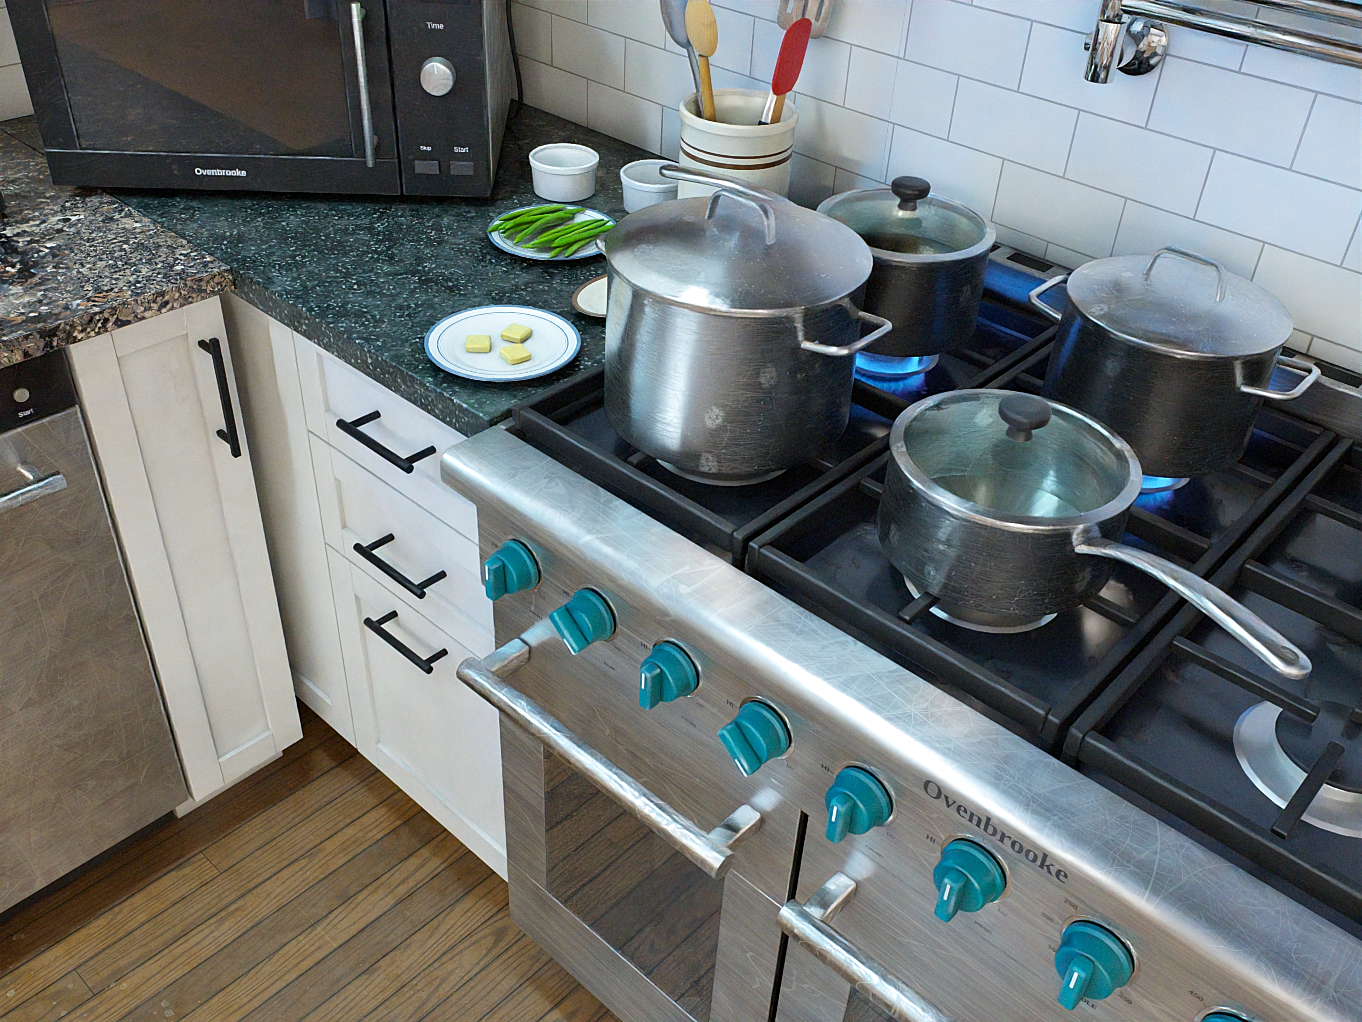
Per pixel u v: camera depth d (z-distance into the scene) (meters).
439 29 1.481
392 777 1.874
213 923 1.793
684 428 1.109
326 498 1.624
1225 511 1.193
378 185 1.592
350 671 1.813
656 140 1.787
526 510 1.115
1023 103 1.382
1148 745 0.941
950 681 0.958
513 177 1.704
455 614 1.511
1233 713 0.972
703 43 1.361
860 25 1.481
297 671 1.981
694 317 1.044
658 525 1.096
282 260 1.467
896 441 1.015
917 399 1.335
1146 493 1.212
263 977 1.728
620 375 1.136
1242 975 0.769
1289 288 1.269
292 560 1.810
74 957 1.740
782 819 1.129
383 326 1.349
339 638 1.793
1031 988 0.990
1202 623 1.058
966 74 1.414
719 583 1.035
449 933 1.798
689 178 1.385
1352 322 1.241
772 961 1.244
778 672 0.963
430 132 1.554
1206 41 1.224
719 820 1.202
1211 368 1.089
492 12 1.595
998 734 0.911
